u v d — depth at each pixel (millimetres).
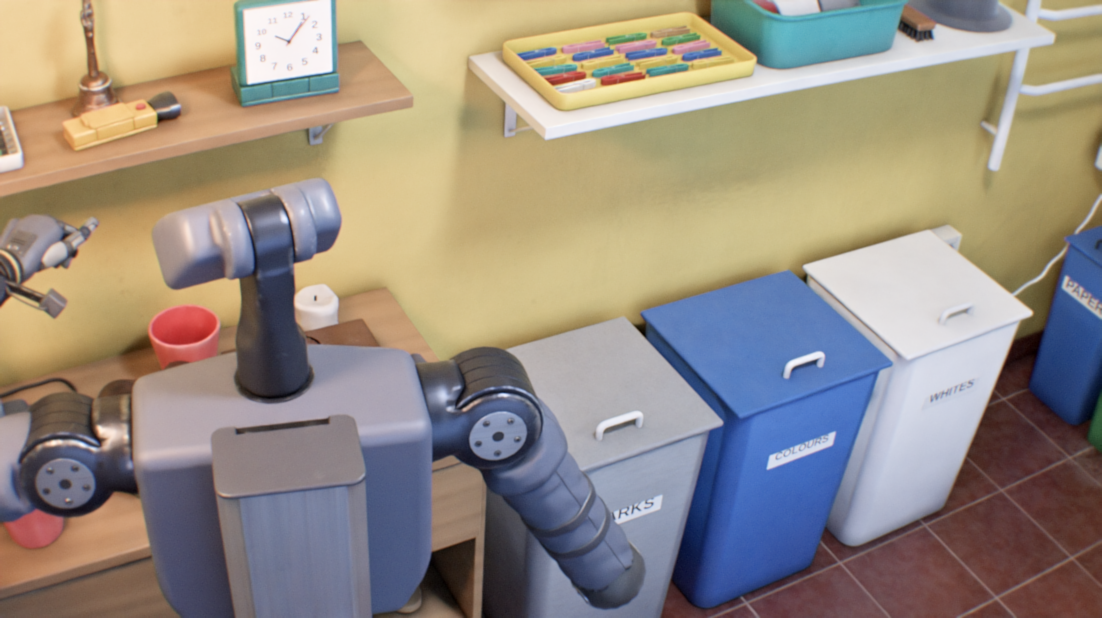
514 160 2208
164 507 1214
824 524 2683
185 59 1809
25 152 1622
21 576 1630
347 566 1171
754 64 2030
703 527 2524
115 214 1892
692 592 2646
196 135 1674
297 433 1153
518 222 2290
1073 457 3096
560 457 1414
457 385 1348
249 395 1254
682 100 1959
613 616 2486
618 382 2336
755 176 2515
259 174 1979
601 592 1562
